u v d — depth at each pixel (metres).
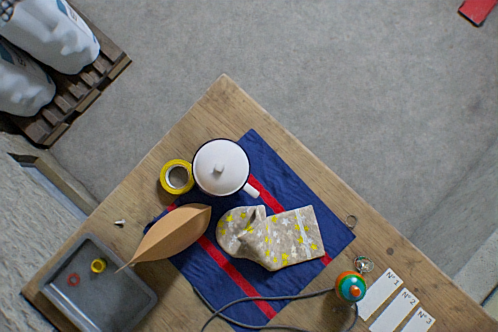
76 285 0.748
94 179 1.612
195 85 1.634
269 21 1.650
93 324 0.742
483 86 1.631
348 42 1.644
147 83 1.635
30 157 1.416
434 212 1.579
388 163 1.613
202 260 0.751
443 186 1.607
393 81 1.634
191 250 0.752
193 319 0.746
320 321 0.746
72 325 0.746
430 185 1.608
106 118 1.627
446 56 1.639
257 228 0.700
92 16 1.653
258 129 0.768
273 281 0.748
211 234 0.754
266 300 0.746
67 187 1.459
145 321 0.746
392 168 1.612
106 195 1.608
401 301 0.747
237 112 0.770
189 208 0.682
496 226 1.162
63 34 1.243
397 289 0.749
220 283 0.749
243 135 0.765
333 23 1.649
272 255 0.727
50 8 1.139
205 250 0.752
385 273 0.750
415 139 1.619
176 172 0.763
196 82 1.635
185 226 0.605
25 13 1.082
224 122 0.769
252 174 0.760
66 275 0.749
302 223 0.749
